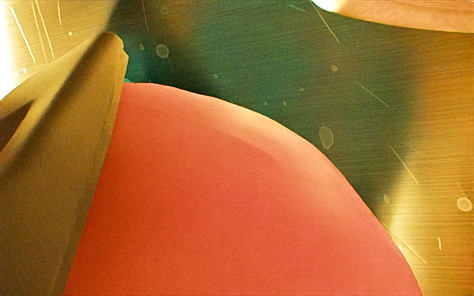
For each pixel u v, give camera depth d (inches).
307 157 3.80
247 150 3.59
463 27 6.78
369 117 10.84
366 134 10.96
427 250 11.04
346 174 11.37
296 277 3.32
